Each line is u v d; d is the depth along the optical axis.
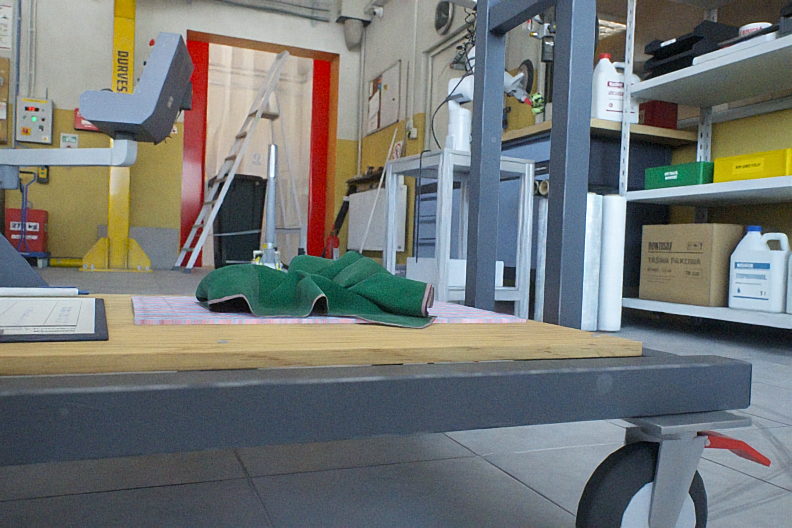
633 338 2.277
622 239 2.417
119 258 5.862
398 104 6.170
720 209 2.739
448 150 2.315
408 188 5.907
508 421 0.449
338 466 0.810
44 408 0.339
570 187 0.669
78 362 0.382
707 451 0.938
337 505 0.686
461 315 0.673
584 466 0.848
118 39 5.796
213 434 0.373
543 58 2.674
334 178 7.275
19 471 0.749
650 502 0.504
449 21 5.143
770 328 2.500
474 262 0.840
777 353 2.032
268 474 0.772
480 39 0.842
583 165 0.674
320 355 0.438
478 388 0.439
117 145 3.501
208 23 6.673
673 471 0.508
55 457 0.342
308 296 0.597
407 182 5.933
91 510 0.650
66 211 6.237
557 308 0.672
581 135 0.672
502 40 0.838
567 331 0.601
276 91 6.430
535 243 2.804
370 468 0.807
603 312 2.420
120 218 5.854
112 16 6.330
